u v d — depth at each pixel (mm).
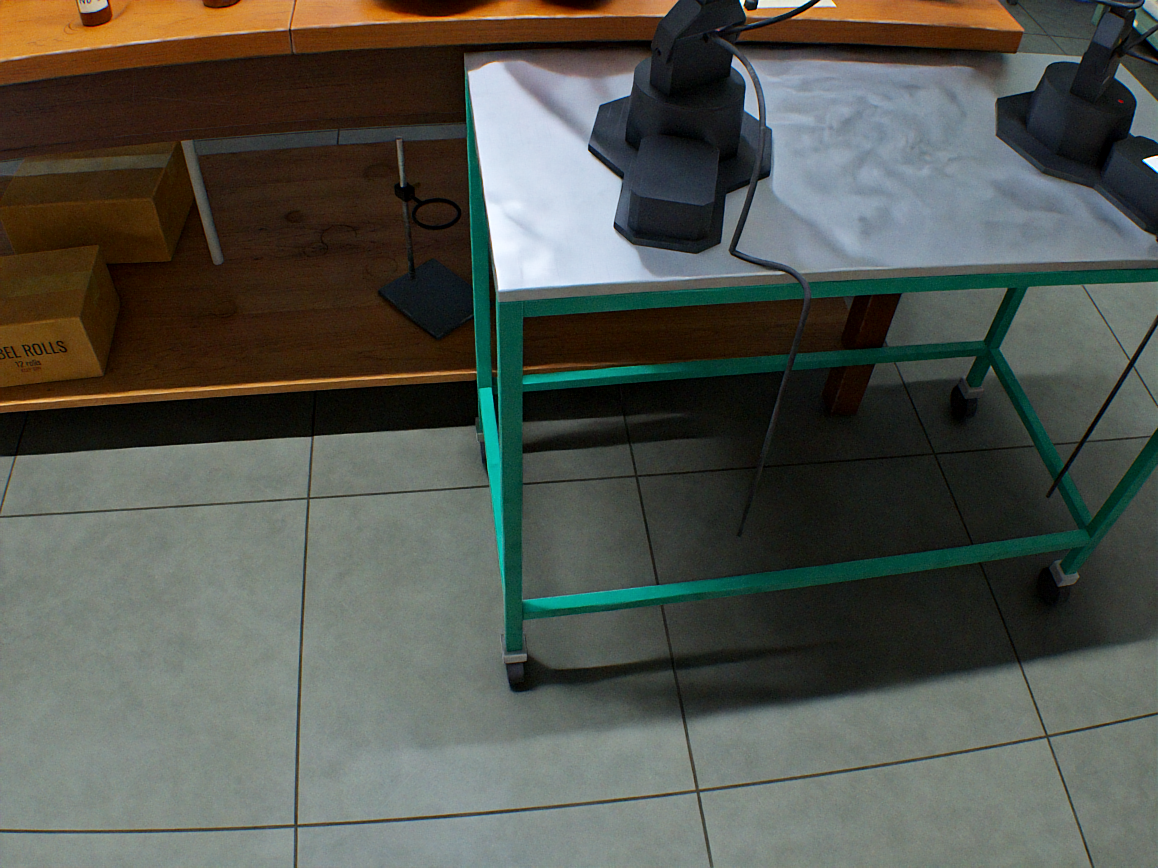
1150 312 2197
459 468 1804
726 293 966
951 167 1096
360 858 1340
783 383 1034
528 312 946
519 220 987
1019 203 1059
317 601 1610
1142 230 1046
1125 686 1554
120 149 1892
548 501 1764
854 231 1003
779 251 975
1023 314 2159
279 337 1779
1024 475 1850
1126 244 1025
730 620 1622
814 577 1446
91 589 1597
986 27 1252
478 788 1419
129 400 1683
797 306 1893
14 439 1798
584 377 1688
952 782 1444
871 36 1250
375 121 1329
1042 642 1609
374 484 1771
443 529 1715
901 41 1259
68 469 1758
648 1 1223
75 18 1173
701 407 1926
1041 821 1400
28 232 1816
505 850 1360
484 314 1535
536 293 927
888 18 1239
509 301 931
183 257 1917
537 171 1044
